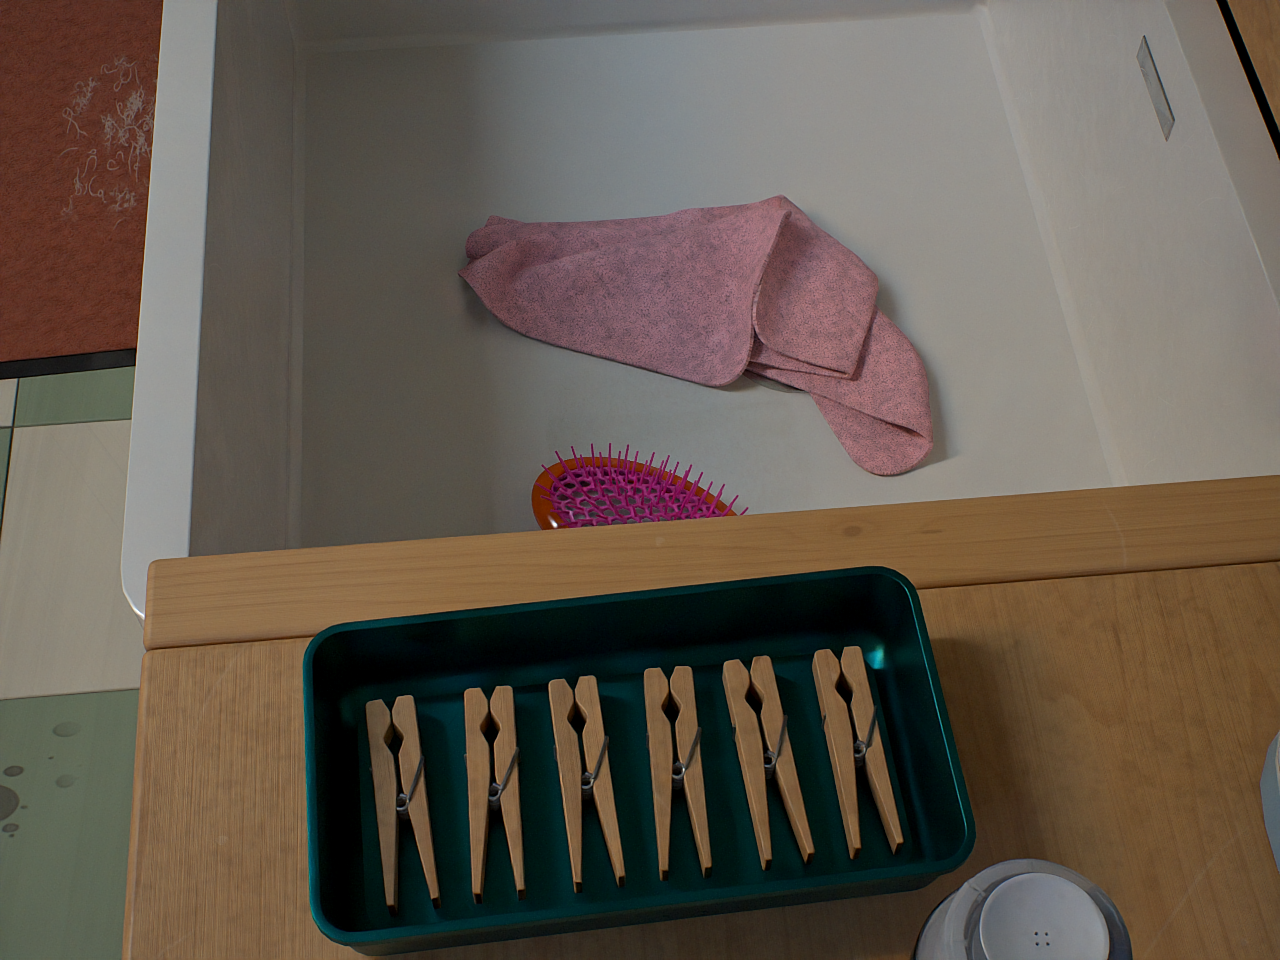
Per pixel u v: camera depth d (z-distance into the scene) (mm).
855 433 986
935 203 1086
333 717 603
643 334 1023
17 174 1957
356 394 1004
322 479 972
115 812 1554
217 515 761
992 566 647
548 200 1085
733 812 593
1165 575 646
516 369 1014
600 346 1019
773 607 612
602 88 1138
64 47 2067
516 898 576
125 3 2108
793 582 603
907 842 587
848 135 1117
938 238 1071
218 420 781
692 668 622
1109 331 982
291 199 1074
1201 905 578
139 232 1912
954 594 641
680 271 1030
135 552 696
